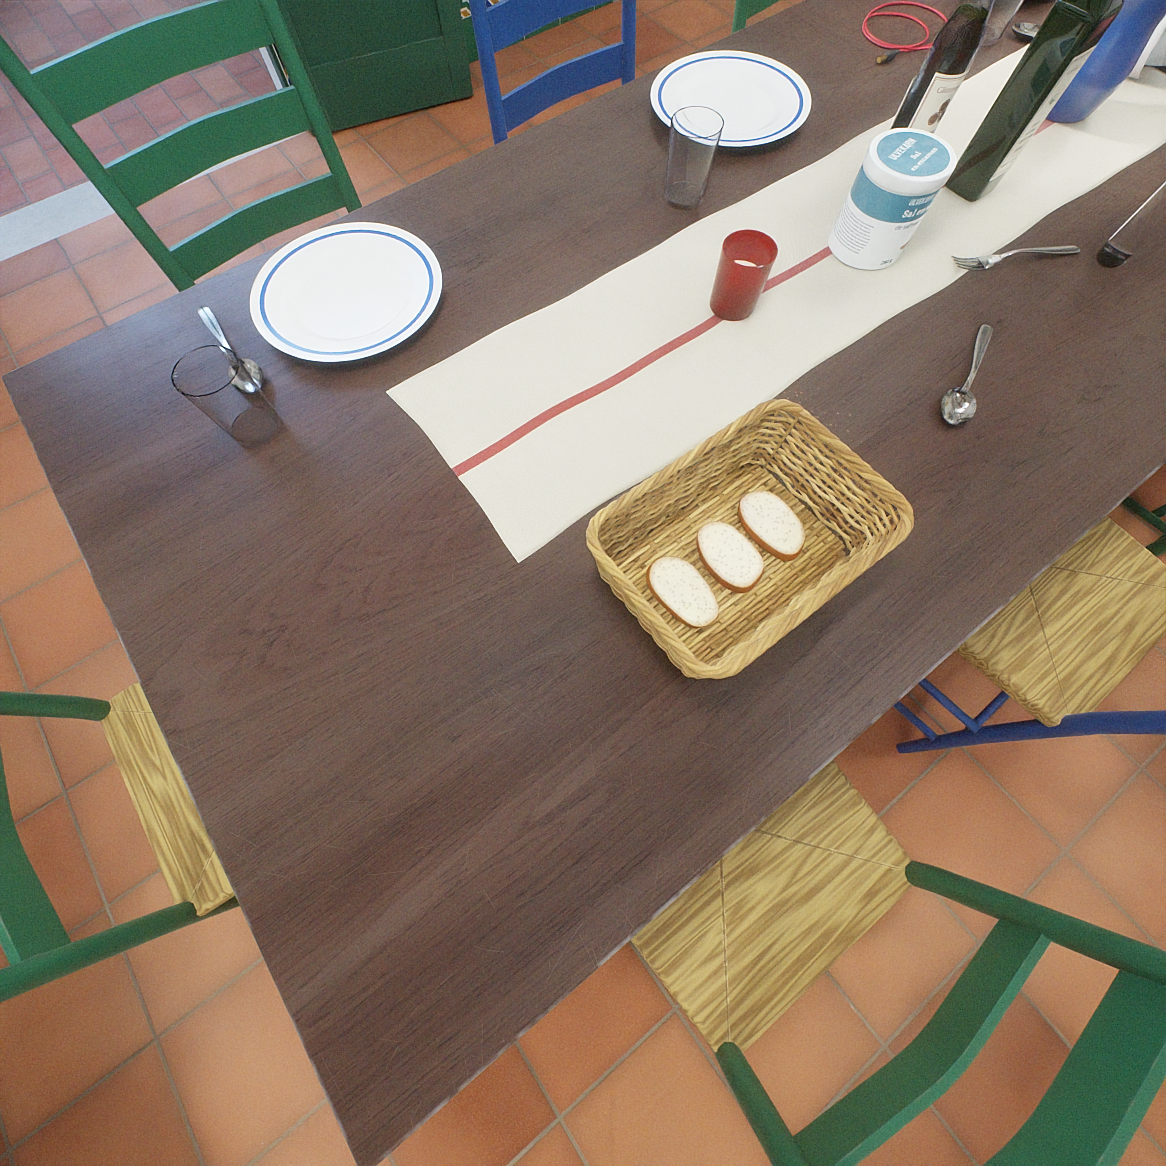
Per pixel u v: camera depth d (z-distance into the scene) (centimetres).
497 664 51.3
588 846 45.5
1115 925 106.7
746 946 68.1
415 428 61.5
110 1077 100.2
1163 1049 38.5
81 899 111.0
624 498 47.7
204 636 52.8
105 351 66.5
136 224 81.9
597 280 69.5
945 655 51.0
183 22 72.6
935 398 62.0
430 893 44.4
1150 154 77.1
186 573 55.3
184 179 83.8
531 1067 99.9
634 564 54.2
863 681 50.2
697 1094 98.1
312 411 62.6
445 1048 40.6
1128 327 65.4
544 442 60.5
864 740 120.2
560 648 51.8
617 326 66.6
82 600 135.4
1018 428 60.3
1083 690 79.2
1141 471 58.0
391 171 194.9
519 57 220.1
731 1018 65.5
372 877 44.9
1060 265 69.4
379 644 52.2
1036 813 114.3
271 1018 103.2
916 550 55.0
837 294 68.1
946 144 61.1
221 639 52.7
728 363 64.2
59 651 130.6
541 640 52.1
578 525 56.7
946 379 63.0
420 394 63.2
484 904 44.0
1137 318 65.9
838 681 50.3
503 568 55.0
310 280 69.7
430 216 74.6
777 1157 47.8
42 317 171.1
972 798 115.5
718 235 72.2
